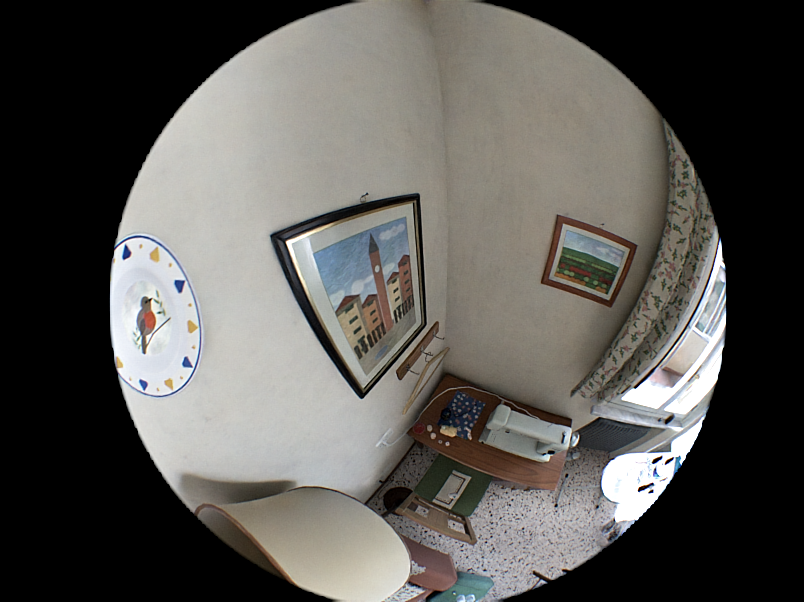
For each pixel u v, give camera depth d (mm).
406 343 588
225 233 124
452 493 647
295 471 274
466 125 367
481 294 707
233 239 137
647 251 226
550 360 663
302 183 190
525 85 182
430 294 666
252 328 188
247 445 168
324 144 184
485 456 685
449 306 842
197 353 100
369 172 279
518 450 632
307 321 274
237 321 166
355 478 575
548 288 527
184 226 69
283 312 231
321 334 288
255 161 117
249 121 74
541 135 276
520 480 527
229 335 156
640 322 256
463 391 1027
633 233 244
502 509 710
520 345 724
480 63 179
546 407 826
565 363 619
